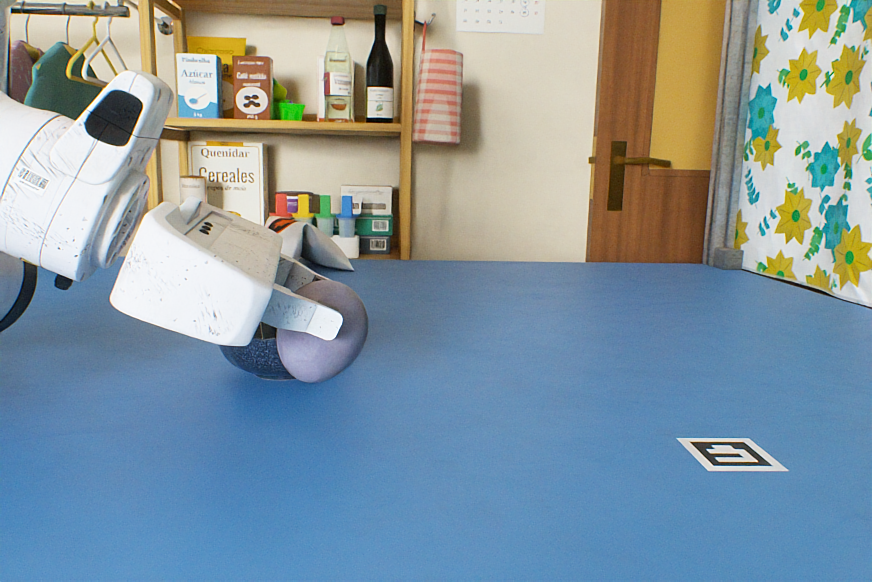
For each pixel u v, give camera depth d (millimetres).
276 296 389
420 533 331
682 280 1105
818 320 830
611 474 399
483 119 1895
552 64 1881
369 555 311
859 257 943
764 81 1190
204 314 343
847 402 535
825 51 1041
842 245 979
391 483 382
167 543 317
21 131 371
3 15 430
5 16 434
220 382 547
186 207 408
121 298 343
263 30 1815
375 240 1749
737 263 1232
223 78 1729
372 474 392
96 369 573
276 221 1144
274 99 1708
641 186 1793
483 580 295
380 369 591
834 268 1000
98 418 466
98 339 666
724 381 581
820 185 1050
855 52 970
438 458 416
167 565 300
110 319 749
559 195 1948
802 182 1095
